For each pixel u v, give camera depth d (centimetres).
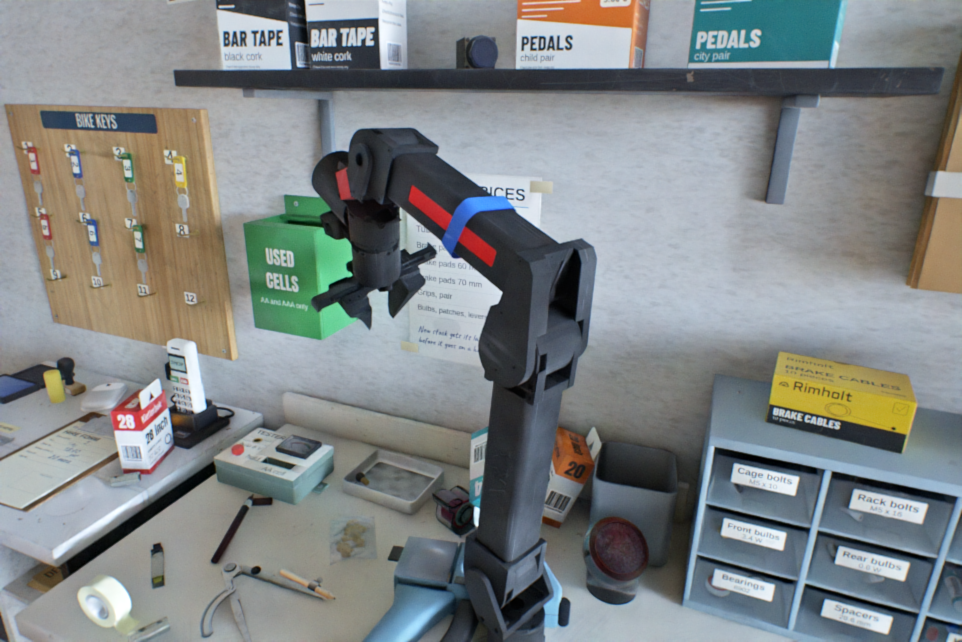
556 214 82.6
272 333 109.2
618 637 67.8
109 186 111.4
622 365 85.5
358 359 103.4
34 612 69.7
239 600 71.9
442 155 86.4
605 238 81.1
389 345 100.1
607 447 85.8
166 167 104.7
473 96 82.1
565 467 81.6
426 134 86.4
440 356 96.6
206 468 103.6
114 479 91.7
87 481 93.5
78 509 87.1
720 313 78.3
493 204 53.2
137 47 101.4
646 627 69.2
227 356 113.0
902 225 67.9
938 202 61.5
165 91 102.0
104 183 111.7
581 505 90.0
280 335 108.6
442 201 53.9
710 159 73.3
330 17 73.5
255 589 73.5
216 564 77.3
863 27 63.9
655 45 71.9
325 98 88.3
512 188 83.7
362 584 74.6
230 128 99.1
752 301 76.3
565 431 87.6
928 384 71.6
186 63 98.6
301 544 81.1
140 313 118.7
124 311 120.3
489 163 84.1
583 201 80.7
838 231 70.4
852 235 70.0
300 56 77.6
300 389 110.7
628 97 74.7
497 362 50.9
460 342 94.4
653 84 55.0
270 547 80.4
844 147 67.7
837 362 68.7
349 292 71.9
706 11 57.5
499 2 77.2
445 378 97.8
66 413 113.3
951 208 61.2
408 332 97.8
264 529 83.8
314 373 108.3
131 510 89.8
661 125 74.2
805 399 64.6
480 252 51.9
